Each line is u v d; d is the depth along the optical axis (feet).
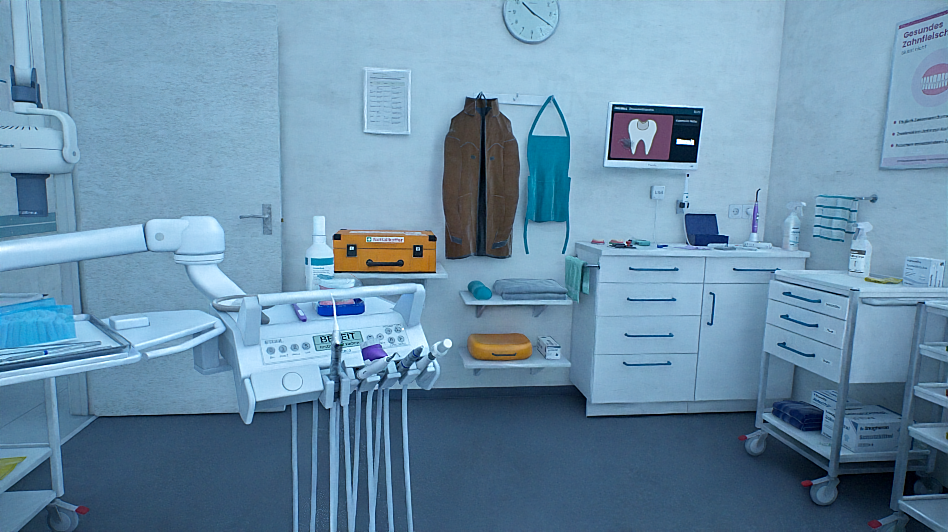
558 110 9.945
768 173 10.770
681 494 7.326
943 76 7.302
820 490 7.092
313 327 3.521
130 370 9.214
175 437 8.605
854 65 8.793
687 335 9.591
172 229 4.069
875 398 8.369
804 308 7.524
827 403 8.109
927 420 7.552
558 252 10.432
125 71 8.602
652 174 10.467
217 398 9.463
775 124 10.610
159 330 3.307
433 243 8.604
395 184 9.871
